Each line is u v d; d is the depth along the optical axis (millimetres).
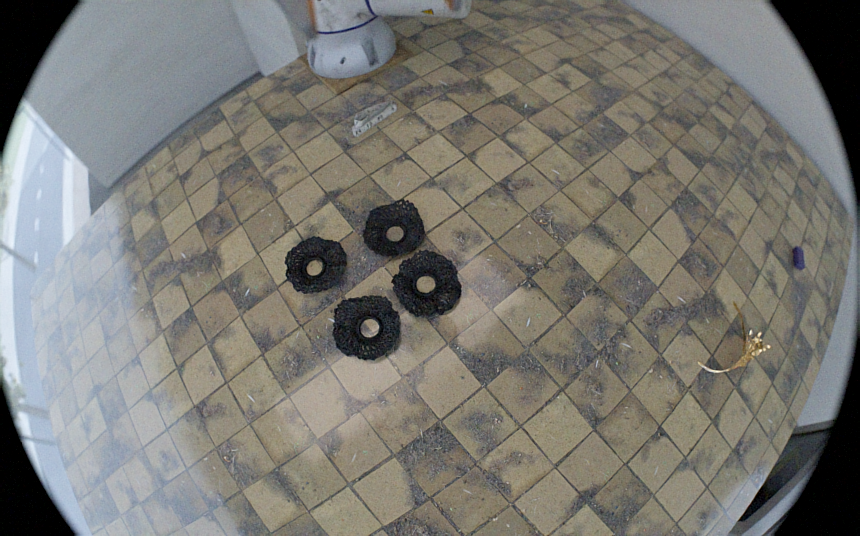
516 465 454
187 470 462
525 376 501
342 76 736
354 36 667
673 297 526
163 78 1703
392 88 733
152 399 508
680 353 491
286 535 425
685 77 739
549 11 851
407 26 833
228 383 518
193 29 1605
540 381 497
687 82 731
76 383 519
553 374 499
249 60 2046
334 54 695
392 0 565
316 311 556
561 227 585
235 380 519
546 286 549
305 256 587
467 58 763
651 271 546
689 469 418
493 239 584
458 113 692
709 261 545
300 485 456
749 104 708
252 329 550
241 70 2063
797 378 438
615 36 803
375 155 662
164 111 1873
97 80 1361
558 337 519
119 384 519
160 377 524
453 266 558
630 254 560
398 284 551
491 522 425
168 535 412
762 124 678
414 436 479
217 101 2089
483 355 517
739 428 428
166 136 2019
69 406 499
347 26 640
